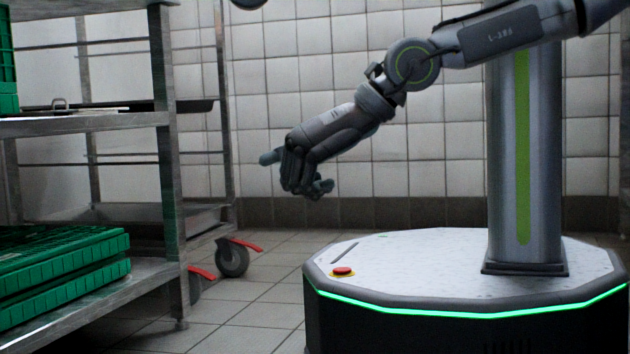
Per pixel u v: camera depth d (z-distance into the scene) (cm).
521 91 104.4
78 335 165.7
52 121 119.7
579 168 249.6
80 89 238.4
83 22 223.3
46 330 117.7
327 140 87.0
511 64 104.4
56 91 226.2
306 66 277.2
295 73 279.0
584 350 97.9
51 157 223.6
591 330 98.8
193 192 301.6
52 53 224.4
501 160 107.0
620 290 104.8
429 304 96.6
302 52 276.9
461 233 142.8
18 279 117.2
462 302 95.6
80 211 221.0
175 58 295.3
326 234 278.8
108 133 254.1
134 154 222.2
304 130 89.5
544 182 105.3
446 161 264.5
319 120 90.1
